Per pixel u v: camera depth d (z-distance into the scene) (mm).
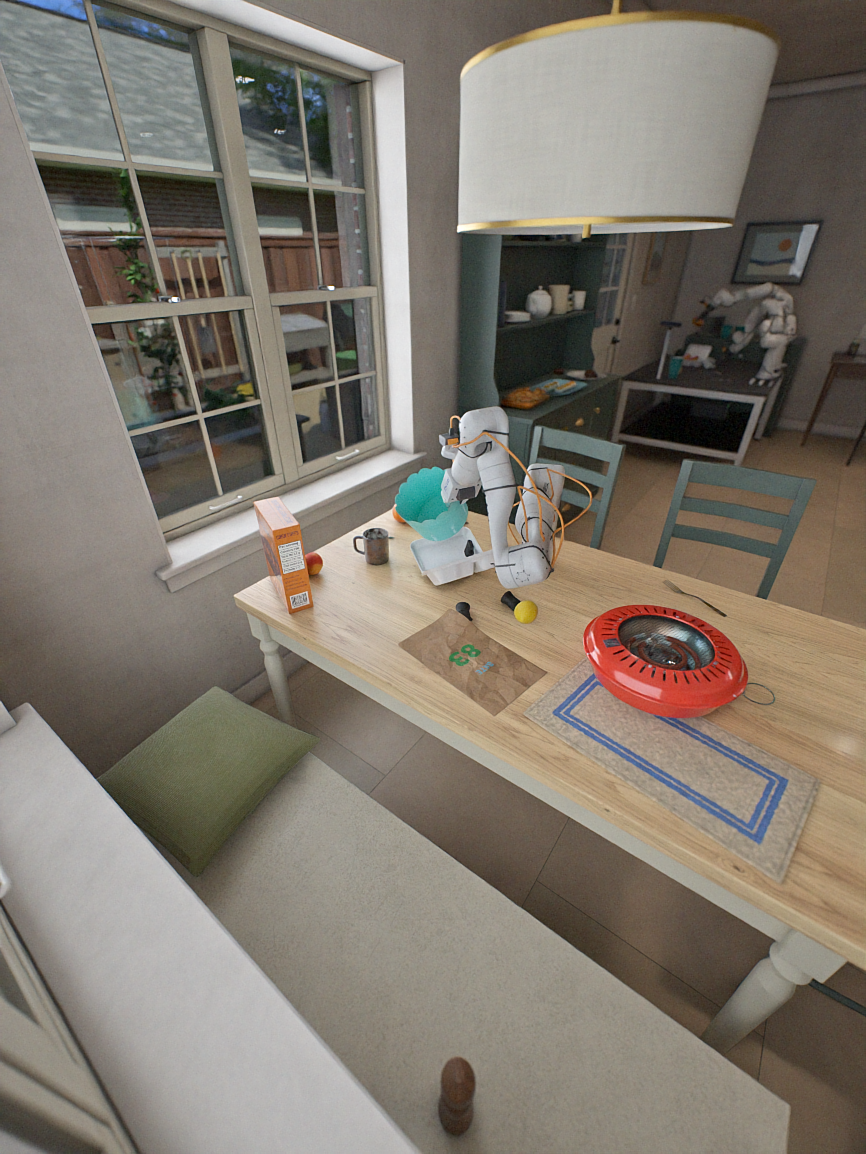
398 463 2357
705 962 1314
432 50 1783
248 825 1169
